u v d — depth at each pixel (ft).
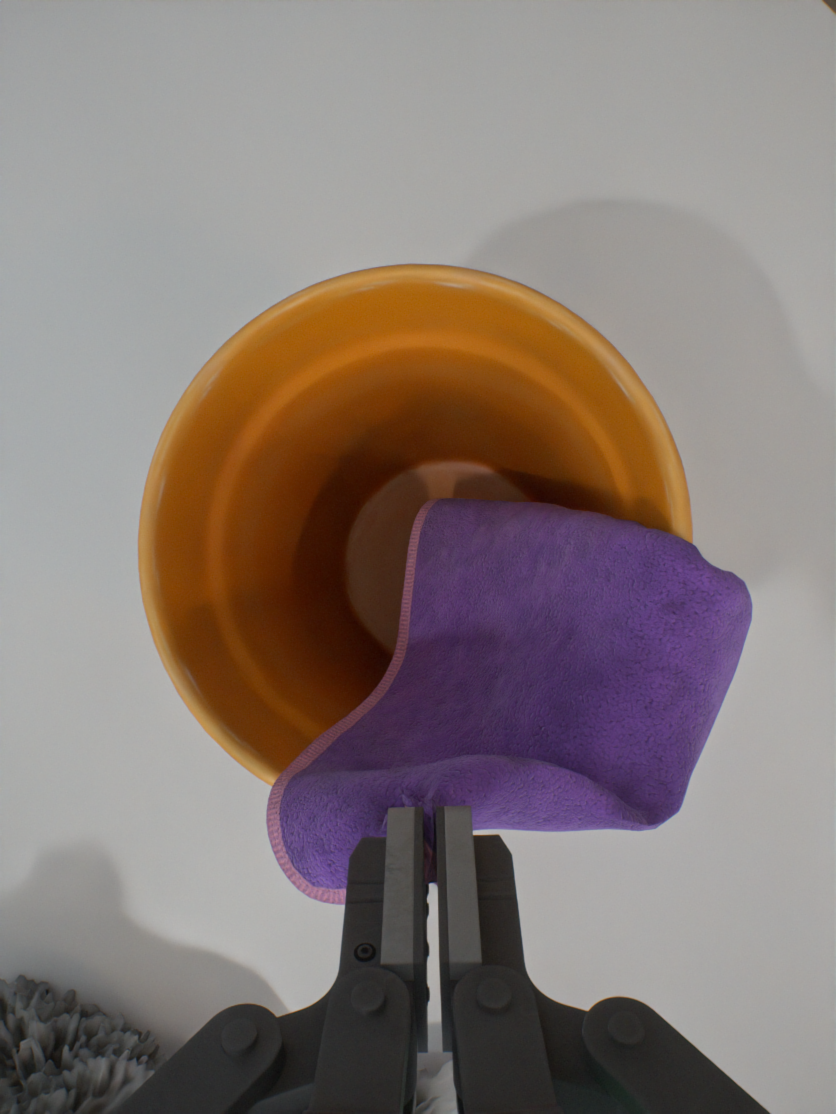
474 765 0.614
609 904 1.104
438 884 0.499
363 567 1.137
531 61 1.184
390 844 0.528
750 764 1.089
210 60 1.253
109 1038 1.084
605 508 0.878
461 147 1.191
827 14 1.130
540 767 0.635
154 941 1.187
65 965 1.203
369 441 1.036
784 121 1.130
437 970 1.130
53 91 1.287
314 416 0.924
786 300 1.116
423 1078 1.051
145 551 0.770
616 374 0.724
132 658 1.215
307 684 0.912
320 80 1.226
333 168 1.215
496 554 0.889
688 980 1.084
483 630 0.864
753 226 1.128
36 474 1.253
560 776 0.641
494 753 0.730
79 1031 1.085
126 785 1.206
